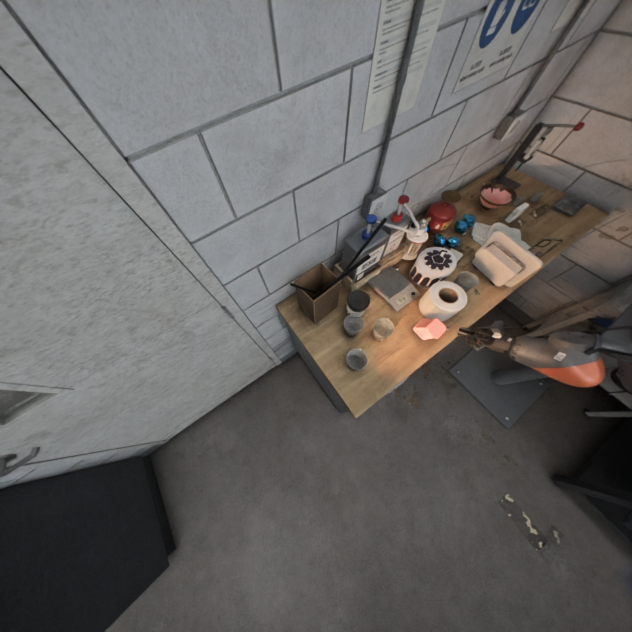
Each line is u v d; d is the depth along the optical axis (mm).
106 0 259
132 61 301
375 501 1391
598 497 1149
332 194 712
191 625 1225
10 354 502
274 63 388
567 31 751
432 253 957
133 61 301
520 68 782
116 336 638
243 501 1449
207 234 568
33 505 919
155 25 290
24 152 306
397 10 433
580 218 1104
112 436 1087
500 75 749
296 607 1221
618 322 888
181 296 666
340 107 514
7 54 246
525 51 732
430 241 1122
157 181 418
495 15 566
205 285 682
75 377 664
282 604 1231
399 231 892
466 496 1364
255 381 1786
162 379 958
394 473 1445
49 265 419
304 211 697
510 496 1346
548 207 1153
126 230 449
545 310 1609
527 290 1637
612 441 1321
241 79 378
